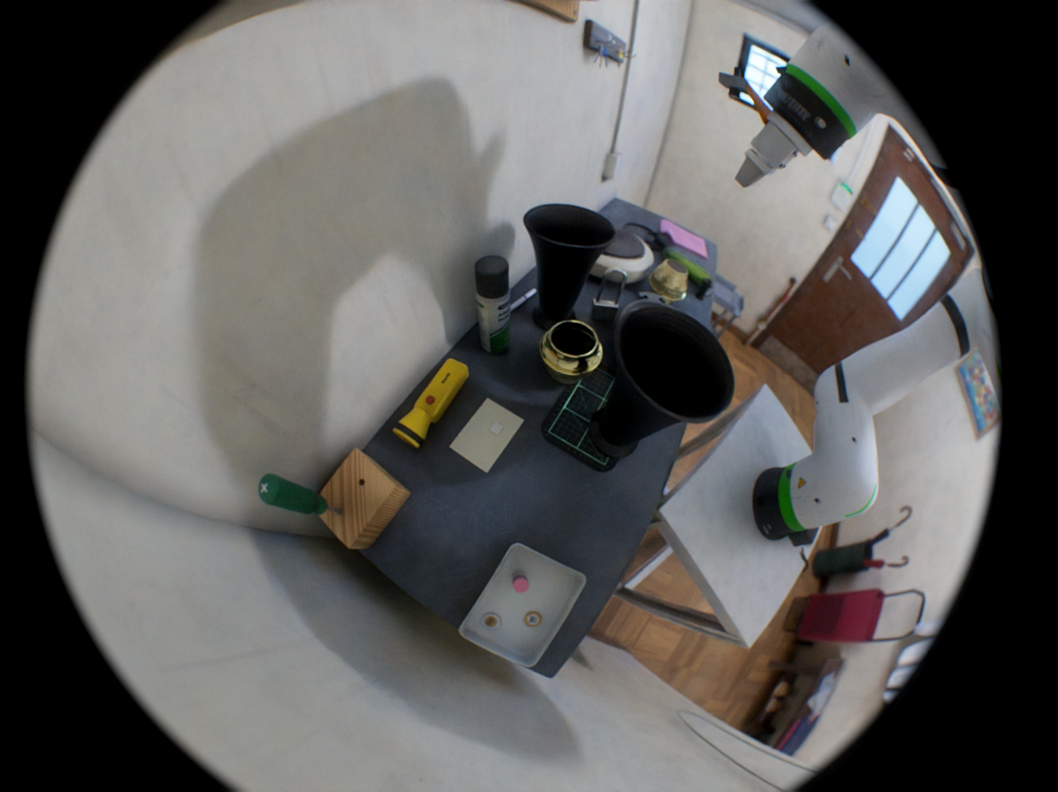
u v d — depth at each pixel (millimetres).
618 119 508
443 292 399
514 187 387
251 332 172
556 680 354
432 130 206
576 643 279
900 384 143
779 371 1629
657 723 223
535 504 378
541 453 415
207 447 158
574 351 487
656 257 682
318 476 334
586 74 299
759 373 1607
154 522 81
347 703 104
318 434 306
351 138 148
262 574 181
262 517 250
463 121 225
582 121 405
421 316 385
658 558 958
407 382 437
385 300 307
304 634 153
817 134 72
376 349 337
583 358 397
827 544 935
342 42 66
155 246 58
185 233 77
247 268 142
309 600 211
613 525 362
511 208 417
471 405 450
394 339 359
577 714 237
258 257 146
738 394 1513
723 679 659
